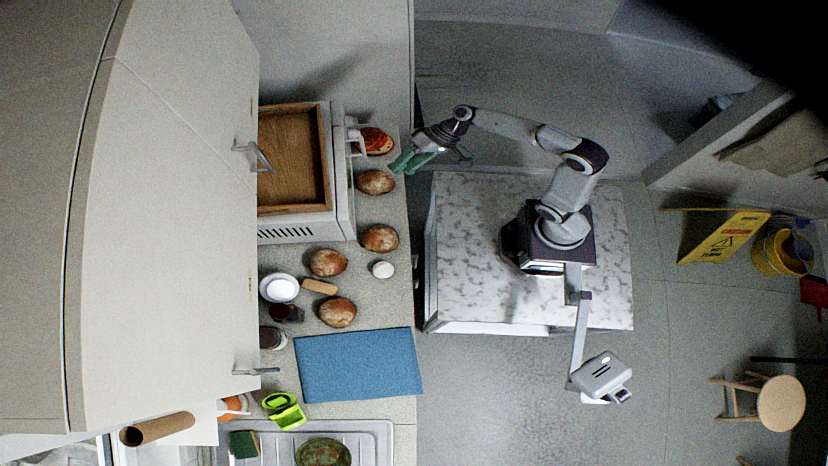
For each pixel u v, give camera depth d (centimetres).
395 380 151.0
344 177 121.0
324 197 121.2
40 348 44.1
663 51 191.4
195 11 55.7
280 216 124.1
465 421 239.1
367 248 145.0
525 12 187.2
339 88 136.0
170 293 62.2
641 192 212.6
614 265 135.6
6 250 43.5
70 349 43.9
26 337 44.2
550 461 236.1
